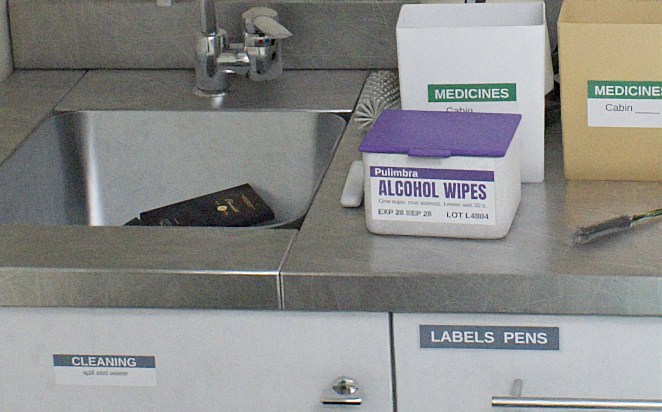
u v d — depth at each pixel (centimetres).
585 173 182.9
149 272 165.7
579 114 181.1
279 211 209.7
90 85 217.8
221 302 165.8
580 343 164.5
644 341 163.8
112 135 209.6
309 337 167.1
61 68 224.1
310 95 211.5
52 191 207.2
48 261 168.2
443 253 167.0
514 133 171.7
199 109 208.3
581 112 181.0
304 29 219.3
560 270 162.6
